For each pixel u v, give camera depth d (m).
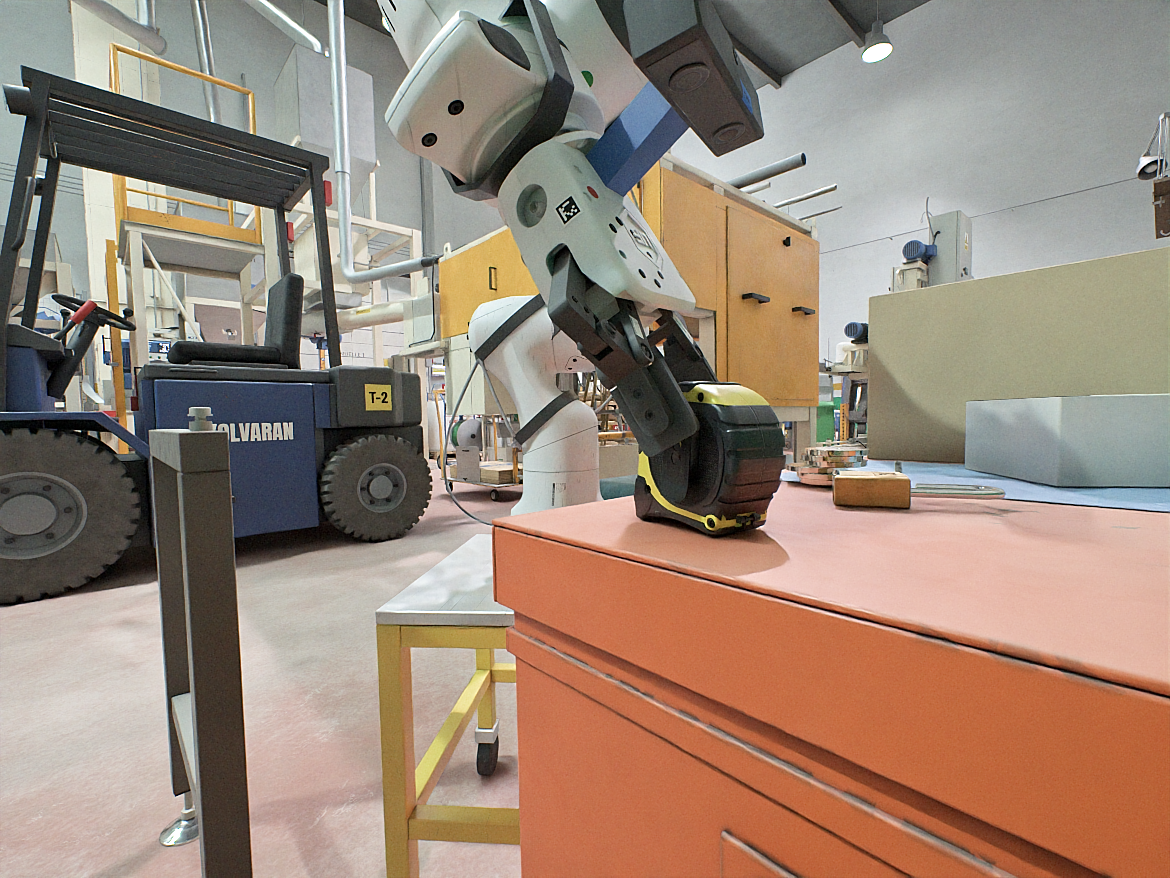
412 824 0.607
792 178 11.926
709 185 2.306
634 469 3.789
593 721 0.279
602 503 0.380
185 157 2.799
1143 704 0.123
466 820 0.605
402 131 0.254
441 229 11.200
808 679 0.182
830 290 11.436
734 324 2.389
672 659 0.226
